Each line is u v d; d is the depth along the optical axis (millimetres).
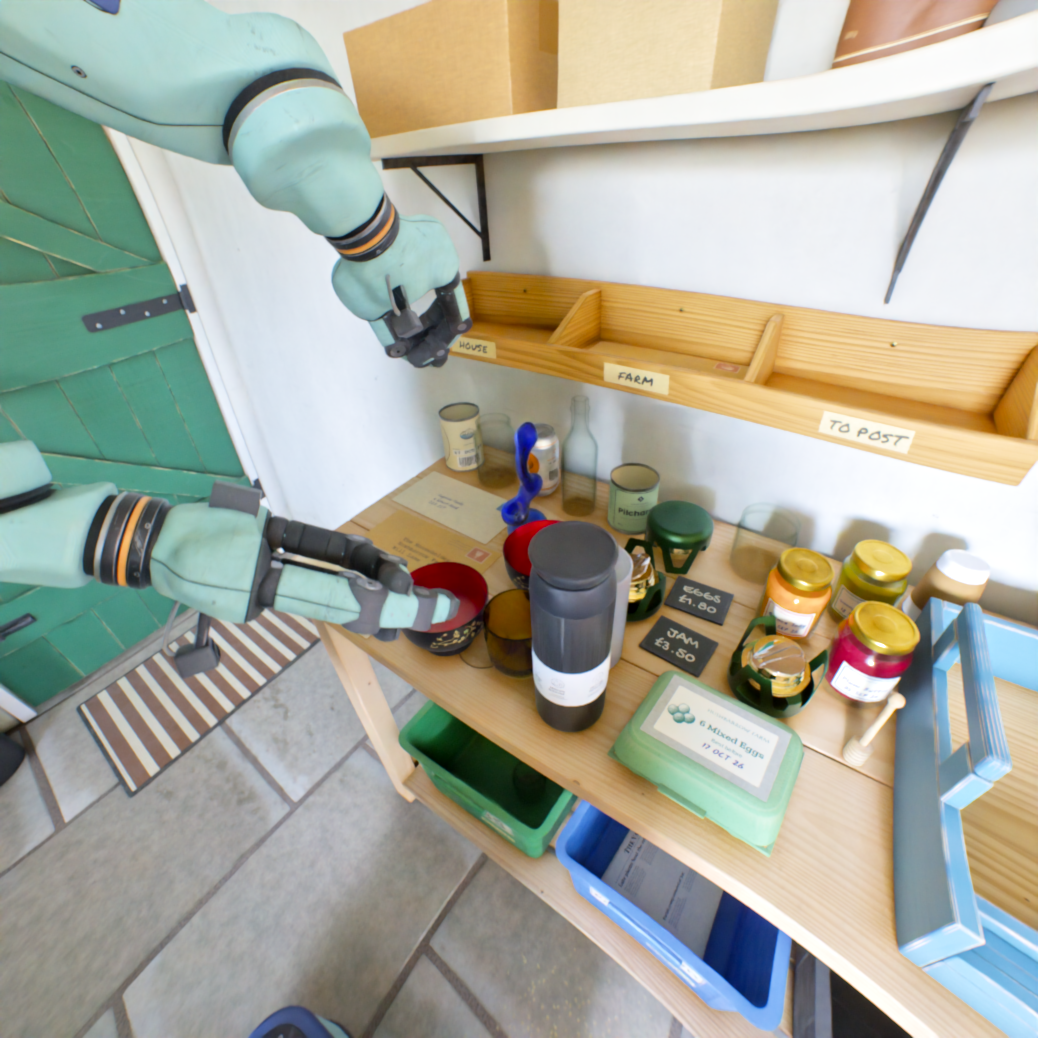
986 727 324
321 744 1297
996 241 440
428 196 808
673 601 642
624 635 608
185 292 1391
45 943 977
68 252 1157
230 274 1339
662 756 409
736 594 648
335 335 1172
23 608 1294
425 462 1207
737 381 515
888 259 490
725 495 764
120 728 1339
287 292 1207
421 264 399
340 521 1693
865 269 507
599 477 904
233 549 274
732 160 530
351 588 302
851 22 344
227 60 235
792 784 390
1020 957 312
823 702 505
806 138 481
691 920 821
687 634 596
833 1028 735
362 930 944
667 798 440
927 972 335
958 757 341
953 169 433
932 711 405
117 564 266
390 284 383
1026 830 390
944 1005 326
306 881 1019
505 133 455
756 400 507
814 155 484
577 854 854
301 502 1834
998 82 292
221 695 1425
